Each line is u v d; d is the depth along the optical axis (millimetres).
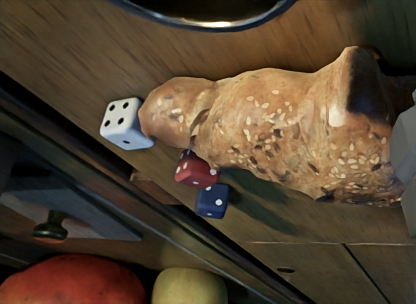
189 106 205
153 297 519
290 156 187
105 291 477
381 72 197
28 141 295
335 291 560
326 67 193
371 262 448
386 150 181
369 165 181
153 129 211
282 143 186
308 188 196
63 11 193
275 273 554
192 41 201
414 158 78
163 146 285
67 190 346
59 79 234
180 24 112
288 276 521
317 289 560
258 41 197
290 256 455
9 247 519
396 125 83
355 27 184
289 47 198
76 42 209
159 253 488
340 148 178
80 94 244
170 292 510
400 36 186
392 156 84
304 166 188
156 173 319
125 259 521
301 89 188
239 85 196
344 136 177
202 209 314
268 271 536
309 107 182
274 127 186
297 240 413
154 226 415
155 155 296
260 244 432
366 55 180
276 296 613
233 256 473
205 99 204
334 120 177
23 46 215
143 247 474
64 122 286
